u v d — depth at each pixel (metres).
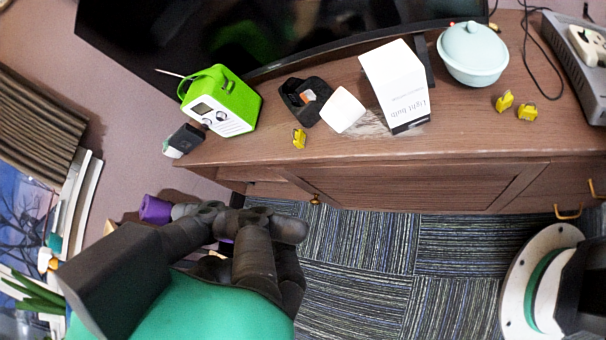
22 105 0.300
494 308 0.413
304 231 0.118
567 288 0.172
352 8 0.305
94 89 0.610
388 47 0.252
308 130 0.443
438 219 0.680
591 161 0.099
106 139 0.676
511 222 0.494
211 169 0.933
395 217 0.783
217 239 0.119
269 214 0.125
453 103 0.285
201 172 0.891
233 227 0.114
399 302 0.638
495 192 0.334
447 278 0.575
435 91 0.312
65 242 0.465
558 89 0.152
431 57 0.336
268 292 0.066
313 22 0.354
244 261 0.080
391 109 0.277
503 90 0.231
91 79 0.591
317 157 0.406
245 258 0.082
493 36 0.186
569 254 0.218
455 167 0.287
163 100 0.889
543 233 0.364
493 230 0.532
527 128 0.193
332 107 0.352
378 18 0.309
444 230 0.651
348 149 0.373
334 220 0.929
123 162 0.741
